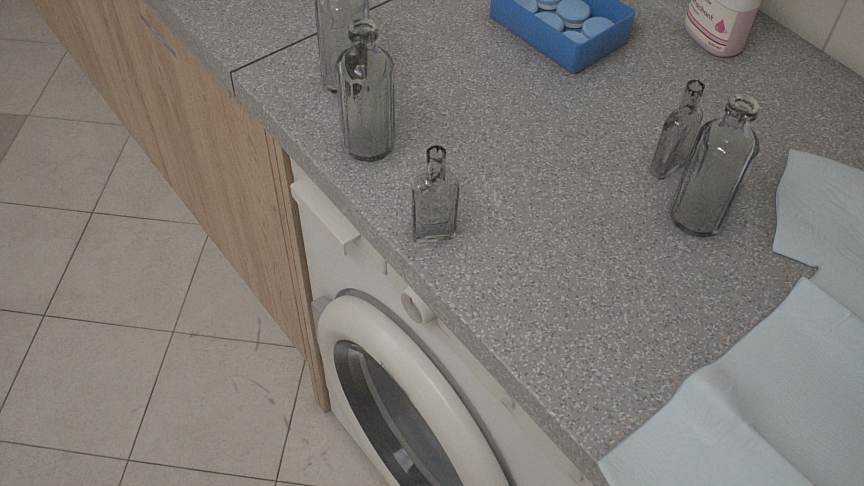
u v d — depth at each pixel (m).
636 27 1.054
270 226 1.336
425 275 0.811
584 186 0.886
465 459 1.008
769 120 0.956
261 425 1.692
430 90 0.972
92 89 2.290
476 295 0.798
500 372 0.768
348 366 1.301
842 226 0.854
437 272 0.814
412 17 1.055
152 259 1.940
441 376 1.023
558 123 0.944
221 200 1.529
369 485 1.620
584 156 0.913
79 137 2.176
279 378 1.758
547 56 1.012
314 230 1.183
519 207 0.867
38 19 2.475
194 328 1.828
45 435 1.665
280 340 1.815
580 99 0.969
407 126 0.935
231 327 1.832
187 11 1.055
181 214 2.024
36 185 2.071
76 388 1.731
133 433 1.673
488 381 0.922
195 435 1.674
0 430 1.668
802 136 0.941
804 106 0.972
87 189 2.067
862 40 0.984
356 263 1.104
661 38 1.041
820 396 0.733
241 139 1.229
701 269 0.823
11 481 1.603
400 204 0.866
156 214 2.022
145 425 1.685
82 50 1.965
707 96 0.978
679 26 1.057
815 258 0.829
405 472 1.341
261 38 1.024
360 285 1.136
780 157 0.920
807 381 0.742
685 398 0.713
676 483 0.682
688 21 1.038
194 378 1.753
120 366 1.766
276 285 1.503
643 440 0.707
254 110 0.979
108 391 1.729
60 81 2.308
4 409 1.697
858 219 0.856
